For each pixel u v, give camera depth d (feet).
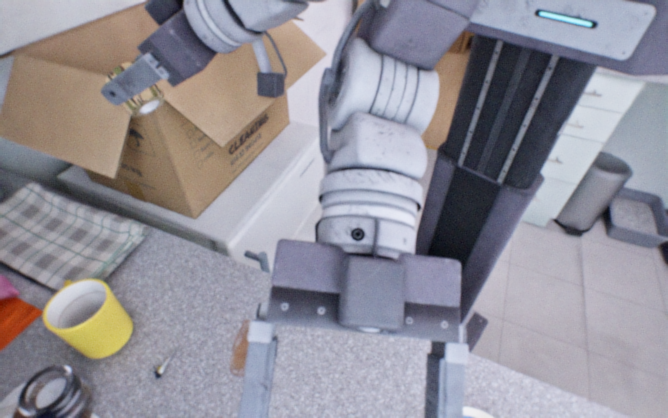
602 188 5.623
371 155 0.708
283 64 1.194
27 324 1.887
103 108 2.014
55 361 1.757
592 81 4.478
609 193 5.661
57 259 2.115
